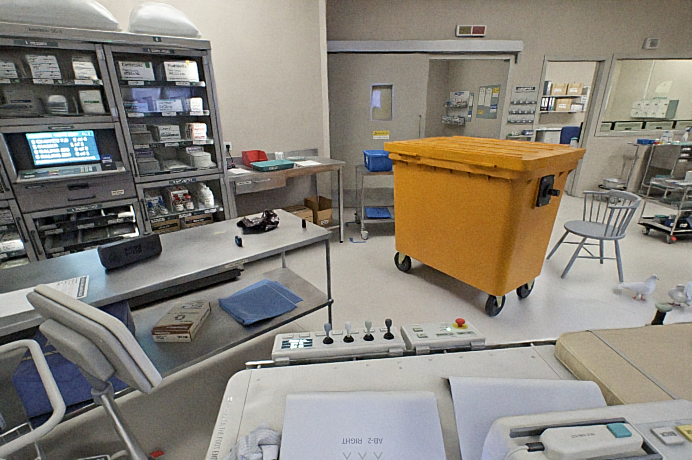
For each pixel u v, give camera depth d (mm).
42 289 672
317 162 3666
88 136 2390
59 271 1522
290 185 4061
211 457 790
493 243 2325
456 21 4680
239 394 961
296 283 2279
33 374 1276
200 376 2080
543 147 2467
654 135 5537
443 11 4623
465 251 2539
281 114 3755
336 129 4940
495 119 5863
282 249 1754
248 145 3638
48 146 2274
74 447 1658
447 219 2602
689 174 3870
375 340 1159
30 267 1565
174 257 1644
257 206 3890
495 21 4727
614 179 5478
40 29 1990
